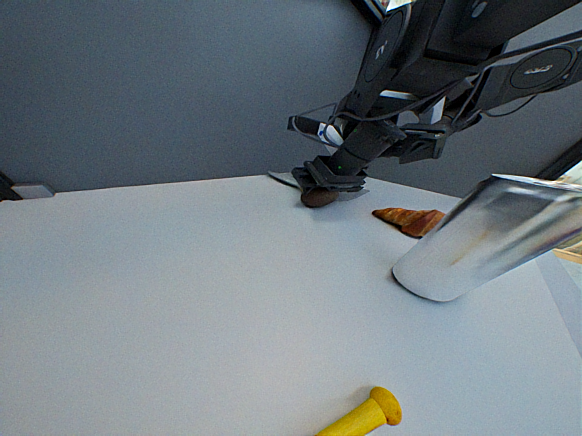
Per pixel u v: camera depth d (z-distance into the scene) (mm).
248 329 119
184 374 95
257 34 336
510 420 90
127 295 134
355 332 124
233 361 102
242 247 202
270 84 408
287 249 207
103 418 78
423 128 282
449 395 97
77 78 239
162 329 114
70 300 126
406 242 250
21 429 73
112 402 83
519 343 128
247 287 151
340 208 350
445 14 102
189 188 374
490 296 169
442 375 105
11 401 80
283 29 358
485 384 103
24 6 191
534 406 96
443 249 128
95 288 136
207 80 330
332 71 495
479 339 128
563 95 350
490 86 242
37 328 108
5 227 195
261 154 510
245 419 82
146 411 81
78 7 210
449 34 107
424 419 87
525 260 105
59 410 79
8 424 74
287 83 432
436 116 281
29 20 197
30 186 254
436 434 83
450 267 127
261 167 540
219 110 373
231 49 325
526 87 231
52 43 214
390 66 145
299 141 576
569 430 89
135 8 235
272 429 80
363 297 153
